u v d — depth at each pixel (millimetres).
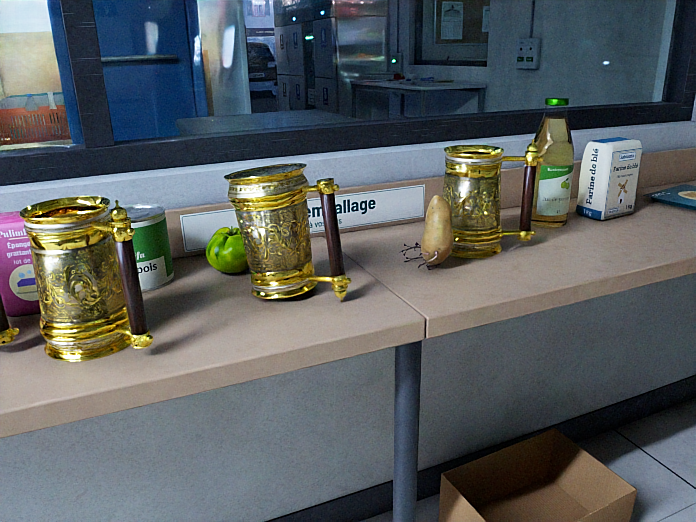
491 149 982
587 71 3772
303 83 7165
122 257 619
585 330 1539
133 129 2981
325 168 1077
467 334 1368
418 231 1118
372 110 6479
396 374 835
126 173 993
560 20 3913
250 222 777
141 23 2825
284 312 785
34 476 1052
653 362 1722
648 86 3356
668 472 1558
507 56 4500
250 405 1190
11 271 763
